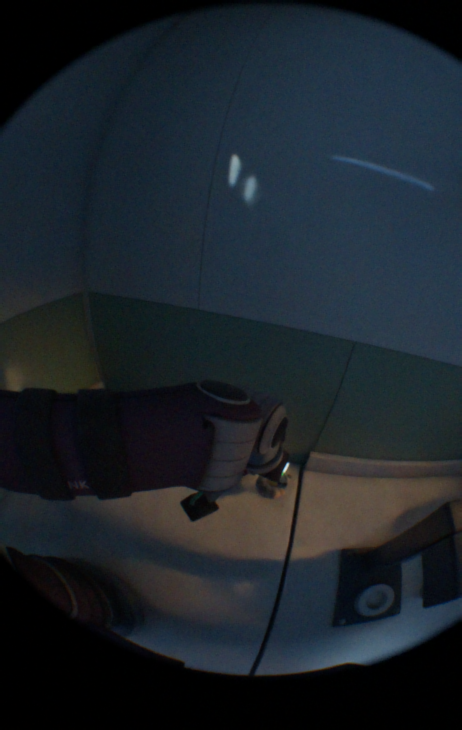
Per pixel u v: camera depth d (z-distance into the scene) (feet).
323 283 0.964
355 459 1.311
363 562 0.666
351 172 0.728
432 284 0.835
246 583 0.589
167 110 0.671
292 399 1.227
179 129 0.739
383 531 0.882
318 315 1.027
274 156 0.764
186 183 0.883
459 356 0.920
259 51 0.379
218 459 0.263
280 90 0.566
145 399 0.235
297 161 0.757
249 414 0.292
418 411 1.091
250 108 0.649
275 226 0.906
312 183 0.791
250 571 0.668
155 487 0.210
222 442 0.264
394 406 1.112
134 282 1.167
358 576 0.578
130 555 0.561
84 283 1.270
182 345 1.244
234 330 1.134
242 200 0.882
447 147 0.491
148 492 1.012
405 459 1.262
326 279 0.954
